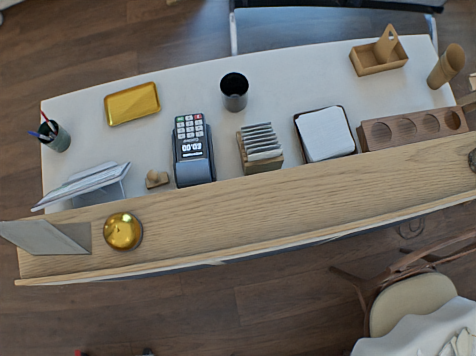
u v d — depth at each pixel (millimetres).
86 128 1052
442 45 2041
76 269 771
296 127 1032
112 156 1029
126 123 1051
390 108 1046
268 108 1052
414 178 802
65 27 2124
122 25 2106
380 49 1032
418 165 809
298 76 1074
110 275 794
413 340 971
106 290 1751
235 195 803
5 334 1689
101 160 1028
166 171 1001
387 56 1006
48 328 1702
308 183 806
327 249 1778
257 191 804
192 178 939
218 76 1079
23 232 638
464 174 801
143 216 797
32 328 1701
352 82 1067
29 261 776
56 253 769
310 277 1748
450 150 816
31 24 2149
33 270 771
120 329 1704
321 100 1055
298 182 807
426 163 810
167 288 1751
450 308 1098
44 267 773
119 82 1084
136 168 1020
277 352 1666
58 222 797
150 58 2042
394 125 974
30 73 2054
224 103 1004
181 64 2027
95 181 863
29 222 592
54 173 1022
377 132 1021
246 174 949
